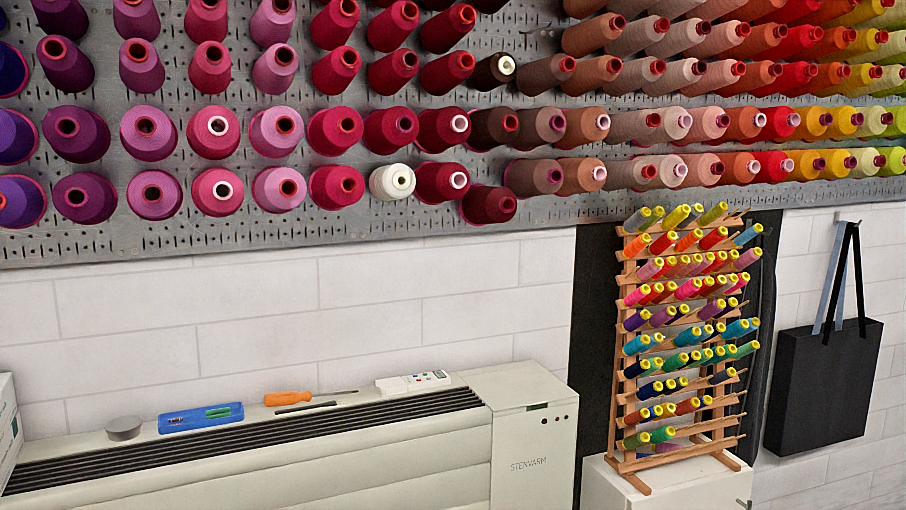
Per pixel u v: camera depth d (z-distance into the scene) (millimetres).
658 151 1565
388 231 1352
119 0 948
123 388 1246
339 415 1317
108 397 1238
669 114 1407
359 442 1234
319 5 1202
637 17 1460
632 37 1335
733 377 1690
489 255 1479
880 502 2286
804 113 1571
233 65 1170
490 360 1544
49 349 1181
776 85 1524
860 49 1554
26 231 1107
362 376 1427
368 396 1387
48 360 1184
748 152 1629
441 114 1214
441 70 1191
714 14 1421
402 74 1130
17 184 990
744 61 1601
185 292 1247
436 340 1477
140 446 1197
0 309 1138
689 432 1651
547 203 1481
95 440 1206
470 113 1352
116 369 1231
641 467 1602
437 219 1387
